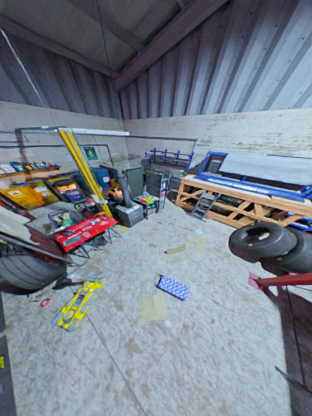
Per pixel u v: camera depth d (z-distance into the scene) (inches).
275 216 100.37
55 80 102.35
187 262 82.60
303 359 47.45
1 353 40.13
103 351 47.27
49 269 54.82
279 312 60.28
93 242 86.76
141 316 56.85
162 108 124.71
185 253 88.91
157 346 48.94
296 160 74.26
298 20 59.17
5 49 80.31
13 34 75.55
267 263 84.32
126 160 212.34
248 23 68.69
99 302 61.01
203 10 70.58
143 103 134.94
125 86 136.29
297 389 41.62
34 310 57.30
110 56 106.30
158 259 83.76
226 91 90.30
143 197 111.88
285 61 69.32
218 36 77.56
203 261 83.75
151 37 93.95
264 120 86.26
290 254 65.72
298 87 71.87
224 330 53.81
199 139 121.15
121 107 157.84
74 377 41.98
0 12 68.28
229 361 46.32
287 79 71.30
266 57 71.47
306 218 91.38
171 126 129.87
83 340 49.58
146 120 143.45
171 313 58.30
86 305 57.04
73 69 108.27
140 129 157.22
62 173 145.98
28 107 98.86
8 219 45.28
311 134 77.82
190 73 96.79
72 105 121.36
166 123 131.07
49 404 37.65
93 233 71.03
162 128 137.67
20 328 51.90
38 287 53.57
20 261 49.41
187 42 85.78
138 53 106.83
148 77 115.61
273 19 63.62
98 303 60.63
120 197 110.05
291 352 48.92
